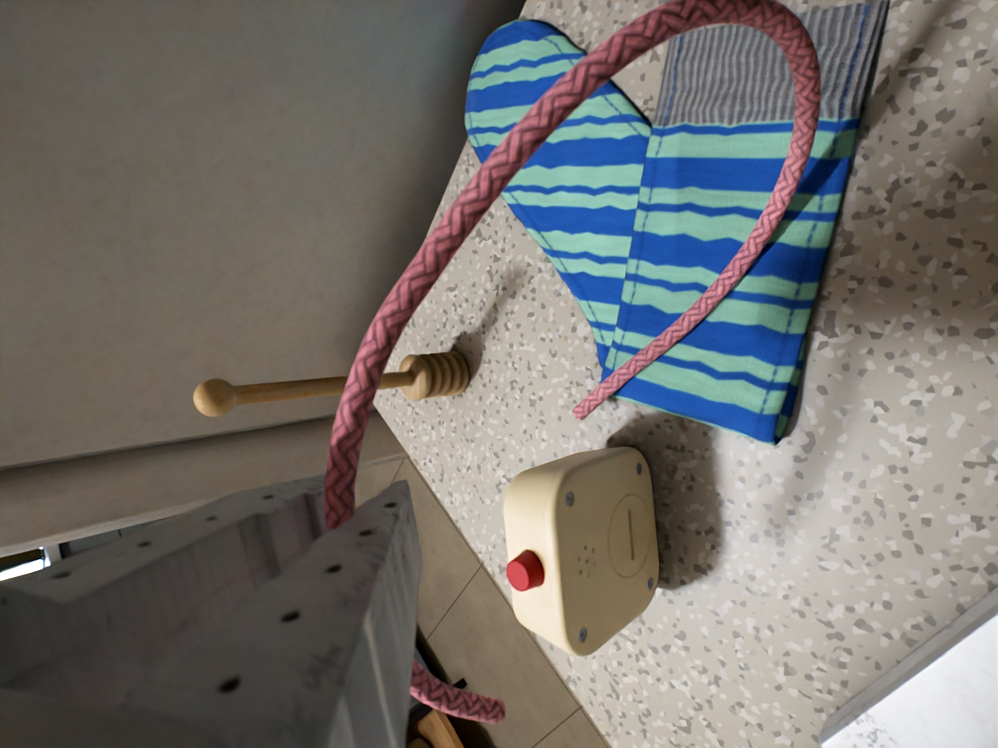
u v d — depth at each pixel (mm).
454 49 225
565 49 192
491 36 217
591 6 185
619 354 180
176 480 297
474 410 242
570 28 192
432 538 1759
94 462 265
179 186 196
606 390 176
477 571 1620
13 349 199
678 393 164
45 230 179
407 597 77
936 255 127
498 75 214
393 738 57
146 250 204
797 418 151
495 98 216
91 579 67
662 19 83
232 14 171
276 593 61
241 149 201
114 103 168
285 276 251
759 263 150
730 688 171
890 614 139
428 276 85
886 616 140
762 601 162
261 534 86
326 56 197
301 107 204
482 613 1620
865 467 141
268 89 192
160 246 207
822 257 141
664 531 182
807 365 148
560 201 198
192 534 79
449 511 260
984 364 122
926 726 125
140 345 229
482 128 222
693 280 164
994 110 118
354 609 56
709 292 156
